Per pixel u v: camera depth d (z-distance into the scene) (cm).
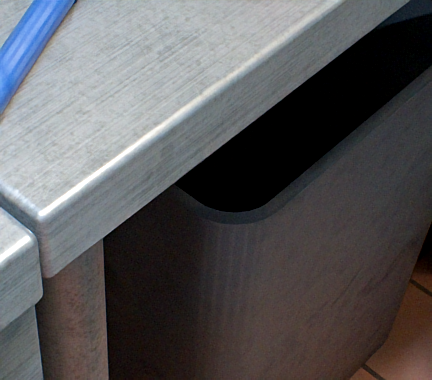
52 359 57.4
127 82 47.5
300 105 139.6
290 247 97.6
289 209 92.1
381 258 122.5
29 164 44.2
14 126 45.5
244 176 143.8
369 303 129.7
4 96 45.0
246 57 48.8
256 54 49.0
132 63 48.2
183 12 50.6
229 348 102.9
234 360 105.0
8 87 45.3
